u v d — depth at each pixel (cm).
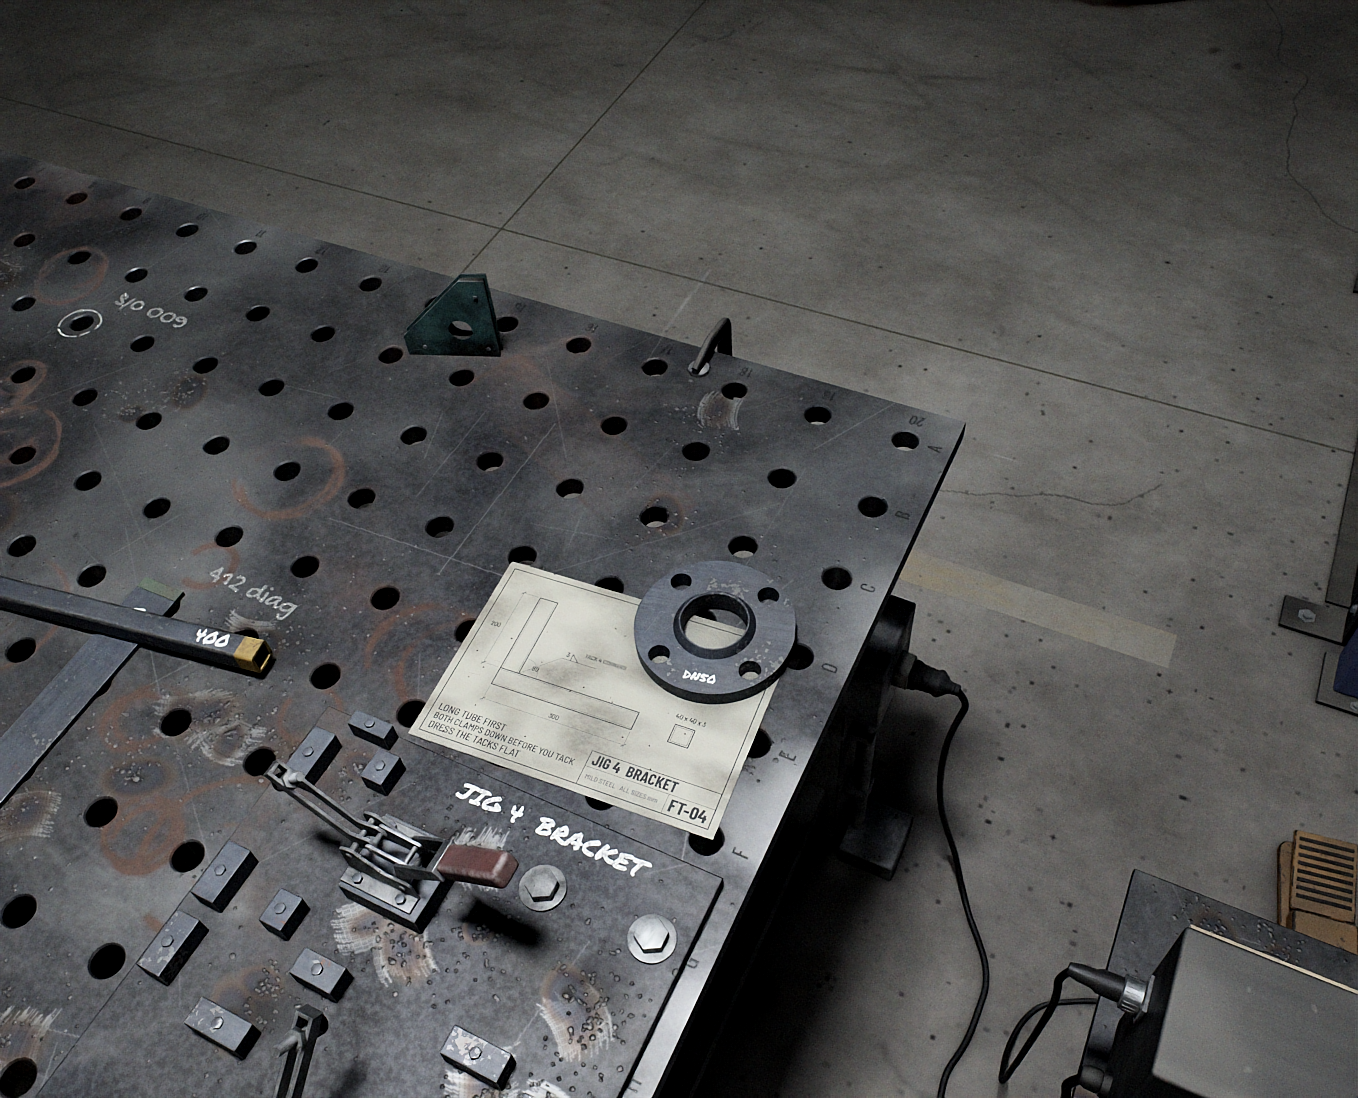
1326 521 225.2
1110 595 218.0
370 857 98.6
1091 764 197.5
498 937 96.3
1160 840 188.6
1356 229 276.8
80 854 104.6
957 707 205.8
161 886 102.2
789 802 103.5
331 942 96.9
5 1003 96.8
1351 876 177.9
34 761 110.1
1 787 108.6
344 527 126.2
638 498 125.9
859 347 263.2
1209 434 240.7
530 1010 92.5
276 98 343.9
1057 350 258.5
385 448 133.0
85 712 113.8
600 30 355.6
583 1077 89.2
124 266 156.9
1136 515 229.1
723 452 129.2
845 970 179.2
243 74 353.4
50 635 119.8
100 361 145.4
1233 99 312.2
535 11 365.2
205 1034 90.8
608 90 334.8
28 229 163.5
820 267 281.0
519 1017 92.2
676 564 120.2
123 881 102.8
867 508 125.6
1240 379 249.5
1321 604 213.8
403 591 120.3
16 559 126.4
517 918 97.2
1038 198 291.8
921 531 230.1
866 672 145.6
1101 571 221.5
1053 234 282.9
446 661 114.7
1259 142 299.9
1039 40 336.1
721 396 134.6
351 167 319.6
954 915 183.3
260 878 100.8
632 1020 91.5
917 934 181.9
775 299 275.0
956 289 273.0
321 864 101.2
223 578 122.9
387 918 97.9
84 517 129.5
